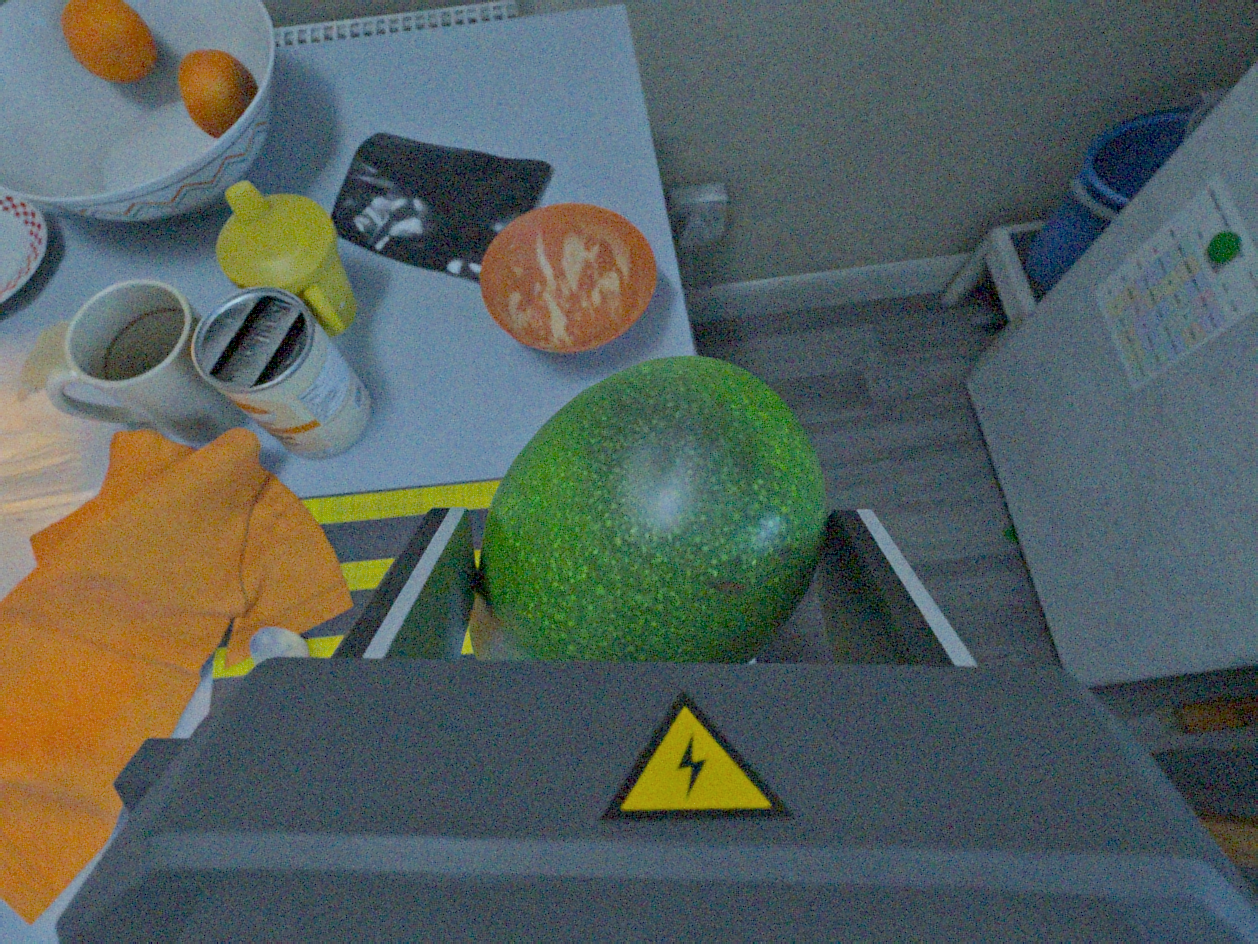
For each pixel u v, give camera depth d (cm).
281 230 48.4
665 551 11.1
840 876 5.9
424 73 66.6
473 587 14.8
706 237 112.5
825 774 6.6
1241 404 74.9
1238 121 71.5
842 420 134.3
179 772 7.1
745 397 12.0
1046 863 5.9
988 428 123.9
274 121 65.1
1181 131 105.4
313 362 44.7
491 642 14.6
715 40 87.2
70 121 60.6
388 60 67.4
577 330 54.6
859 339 140.3
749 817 6.2
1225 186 73.7
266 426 48.0
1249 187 71.1
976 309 141.9
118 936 6.7
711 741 6.9
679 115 96.9
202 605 46.6
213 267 59.6
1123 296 88.9
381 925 5.7
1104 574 99.2
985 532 125.8
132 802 8.4
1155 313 84.3
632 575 11.3
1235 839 89.8
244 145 54.2
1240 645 79.1
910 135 105.7
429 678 7.8
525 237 54.4
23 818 44.6
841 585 12.7
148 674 46.9
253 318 45.1
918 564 124.2
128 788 8.2
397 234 59.5
